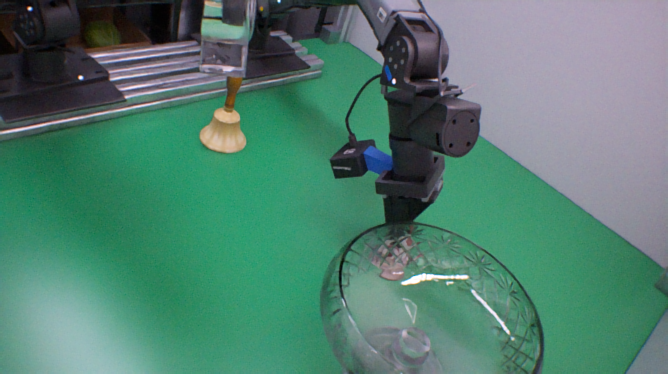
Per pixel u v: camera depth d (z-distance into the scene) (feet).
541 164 3.683
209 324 2.100
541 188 3.619
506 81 3.697
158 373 1.887
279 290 2.328
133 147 2.795
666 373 1.787
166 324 2.048
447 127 1.960
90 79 2.853
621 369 2.515
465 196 3.290
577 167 3.504
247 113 3.341
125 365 1.876
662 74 2.991
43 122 2.671
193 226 2.480
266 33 3.546
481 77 3.828
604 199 3.433
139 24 7.890
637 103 3.130
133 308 2.061
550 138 3.583
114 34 6.996
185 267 2.284
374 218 2.886
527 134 3.695
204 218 2.539
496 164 3.702
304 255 2.531
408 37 2.076
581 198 3.543
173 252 2.329
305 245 2.585
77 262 2.152
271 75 3.601
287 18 8.752
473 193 3.340
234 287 2.274
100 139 2.772
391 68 2.140
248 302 2.234
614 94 3.209
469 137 2.036
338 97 3.824
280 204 2.765
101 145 2.739
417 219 2.981
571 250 3.155
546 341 2.525
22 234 2.182
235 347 2.053
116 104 2.888
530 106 3.621
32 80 2.677
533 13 3.426
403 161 2.270
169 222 2.458
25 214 2.265
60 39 2.584
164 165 2.753
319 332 2.214
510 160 3.802
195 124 3.102
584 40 3.246
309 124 3.439
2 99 2.545
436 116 1.988
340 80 4.040
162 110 3.120
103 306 2.032
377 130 3.615
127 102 2.930
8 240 2.140
